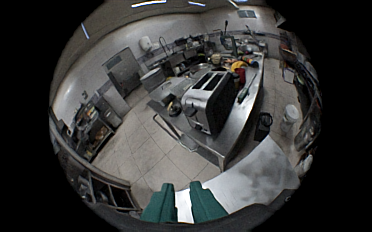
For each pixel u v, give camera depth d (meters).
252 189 0.154
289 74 1.030
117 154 1.690
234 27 2.838
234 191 0.183
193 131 0.430
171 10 2.113
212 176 0.889
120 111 2.910
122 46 2.078
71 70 0.828
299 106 0.707
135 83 5.041
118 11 0.618
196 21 3.415
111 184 0.674
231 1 1.027
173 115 0.549
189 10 2.535
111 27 1.190
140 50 2.610
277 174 0.130
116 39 1.767
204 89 0.333
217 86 0.305
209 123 0.311
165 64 3.329
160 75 2.150
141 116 2.473
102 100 2.046
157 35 2.717
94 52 1.384
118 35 1.726
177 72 3.367
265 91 1.446
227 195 0.182
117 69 4.386
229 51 1.075
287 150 0.547
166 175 1.081
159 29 2.618
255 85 0.483
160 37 2.662
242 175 0.214
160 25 2.534
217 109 0.297
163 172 1.129
